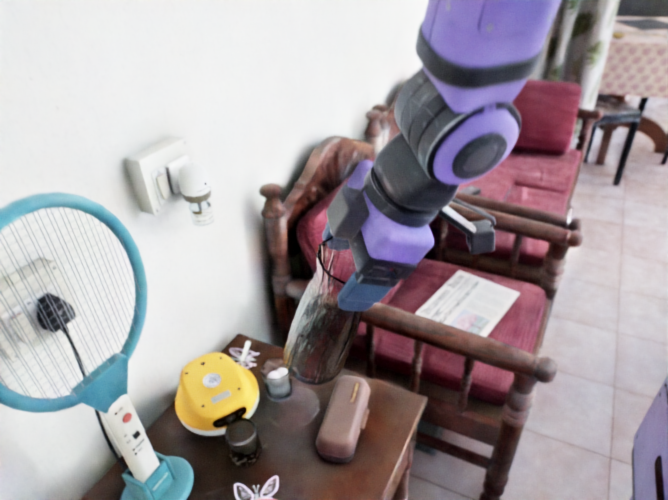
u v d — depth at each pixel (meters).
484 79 0.293
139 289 0.622
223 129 0.910
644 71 2.679
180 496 0.746
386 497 0.834
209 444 0.838
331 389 0.928
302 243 1.114
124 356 0.622
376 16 1.382
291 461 0.805
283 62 1.030
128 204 0.752
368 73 1.427
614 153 3.275
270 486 0.758
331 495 0.754
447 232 1.656
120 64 0.679
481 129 0.324
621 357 1.764
